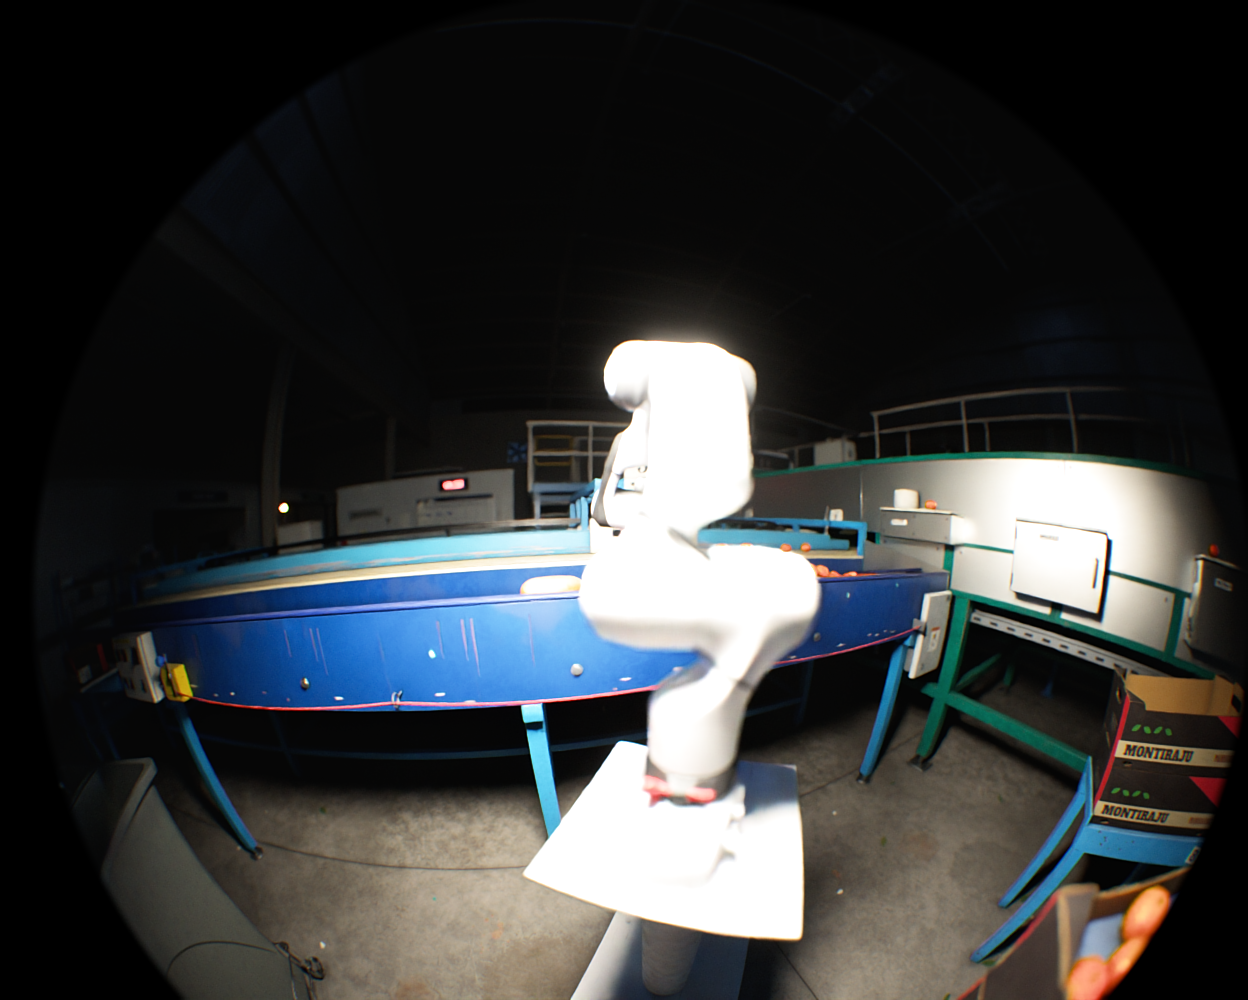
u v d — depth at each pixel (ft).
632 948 2.386
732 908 0.971
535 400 44.895
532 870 1.148
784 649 1.122
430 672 2.289
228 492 11.306
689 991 1.856
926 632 3.878
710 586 1.063
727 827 1.227
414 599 3.760
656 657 2.797
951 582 4.197
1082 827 0.747
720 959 2.195
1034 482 2.554
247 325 6.770
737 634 1.073
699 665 1.309
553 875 1.136
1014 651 6.004
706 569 1.086
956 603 4.110
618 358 1.318
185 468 11.109
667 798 1.197
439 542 4.467
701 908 0.980
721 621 1.067
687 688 1.219
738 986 1.848
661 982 1.720
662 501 1.102
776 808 1.501
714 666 1.110
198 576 2.877
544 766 2.838
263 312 6.208
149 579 5.004
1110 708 1.003
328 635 1.978
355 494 16.324
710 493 1.071
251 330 7.376
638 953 2.326
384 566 4.356
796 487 7.713
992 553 3.428
